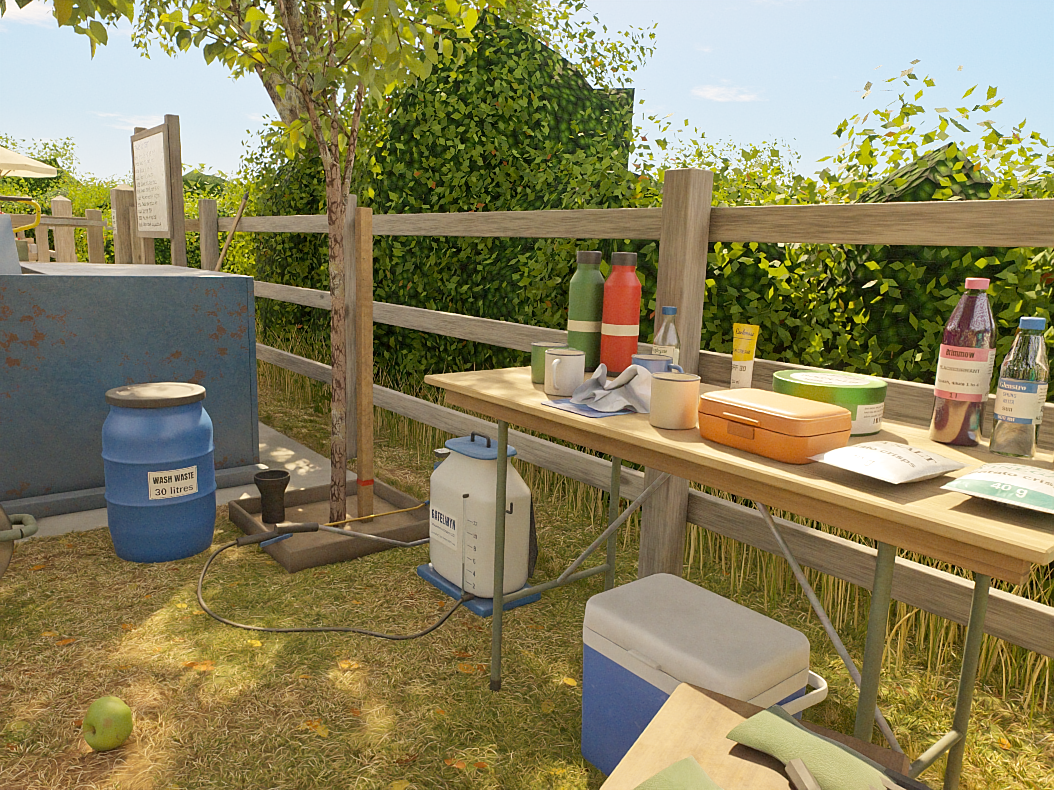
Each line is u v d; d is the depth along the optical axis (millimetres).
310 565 2394
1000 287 2124
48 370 2777
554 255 3548
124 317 2903
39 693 1695
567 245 3015
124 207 6382
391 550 2572
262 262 6065
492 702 1742
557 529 2822
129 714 1529
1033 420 1163
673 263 1935
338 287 2571
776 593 2323
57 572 2329
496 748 1567
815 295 2686
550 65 4022
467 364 4148
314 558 2399
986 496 908
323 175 5356
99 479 2944
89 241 6377
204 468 2448
